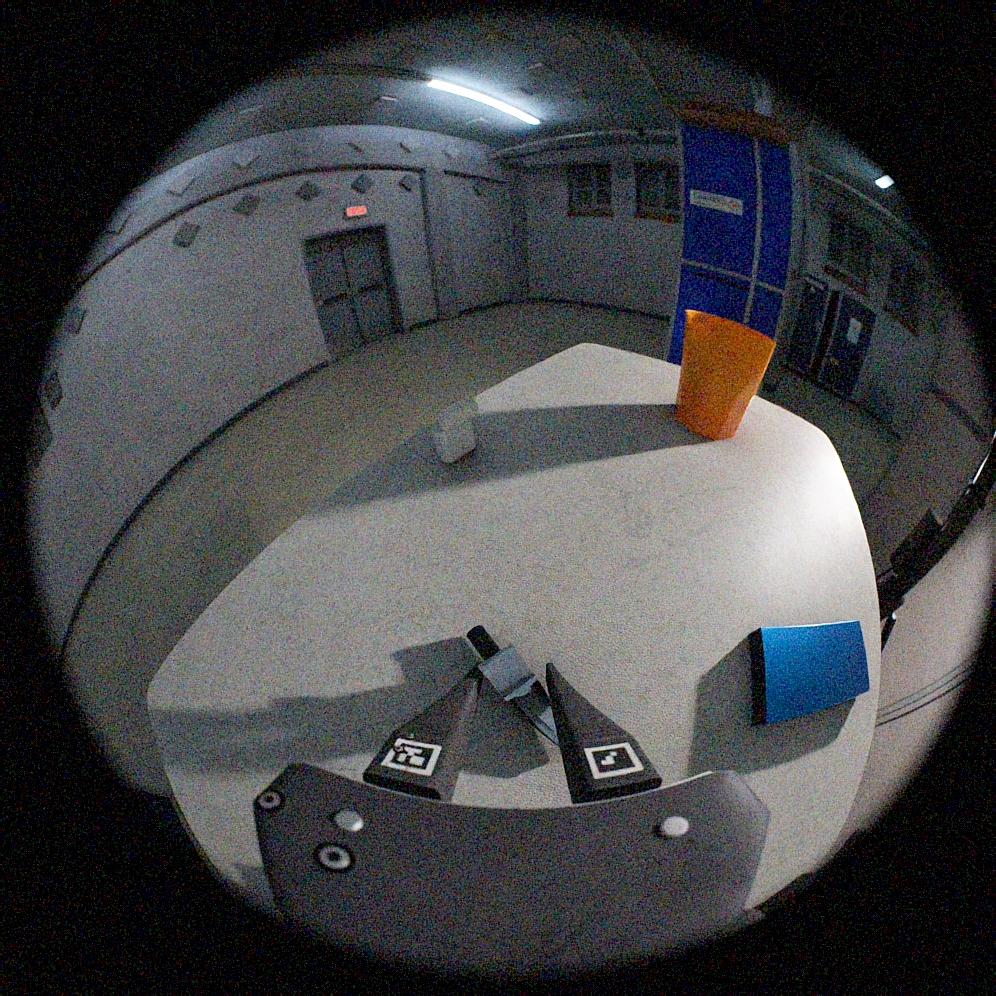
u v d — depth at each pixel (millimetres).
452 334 3703
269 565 199
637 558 195
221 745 72
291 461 1649
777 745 75
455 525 227
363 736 112
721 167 465
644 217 3355
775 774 60
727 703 110
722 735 96
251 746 84
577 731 69
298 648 148
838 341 2037
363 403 2175
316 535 224
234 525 1225
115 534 1013
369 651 153
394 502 250
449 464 284
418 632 164
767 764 69
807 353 2632
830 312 1992
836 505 204
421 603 179
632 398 375
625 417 336
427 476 273
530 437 310
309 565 201
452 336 3601
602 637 157
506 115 1588
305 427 2009
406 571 198
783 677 98
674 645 146
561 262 5099
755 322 1005
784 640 115
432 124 1615
